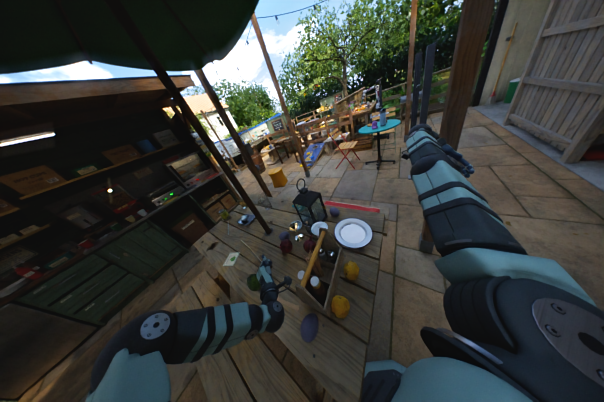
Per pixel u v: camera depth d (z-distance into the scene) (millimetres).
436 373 120
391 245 1300
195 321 268
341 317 458
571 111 1384
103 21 737
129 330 208
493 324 135
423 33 5470
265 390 589
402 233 1360
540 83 1669
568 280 141
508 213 1191
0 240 1409
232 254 922
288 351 956
